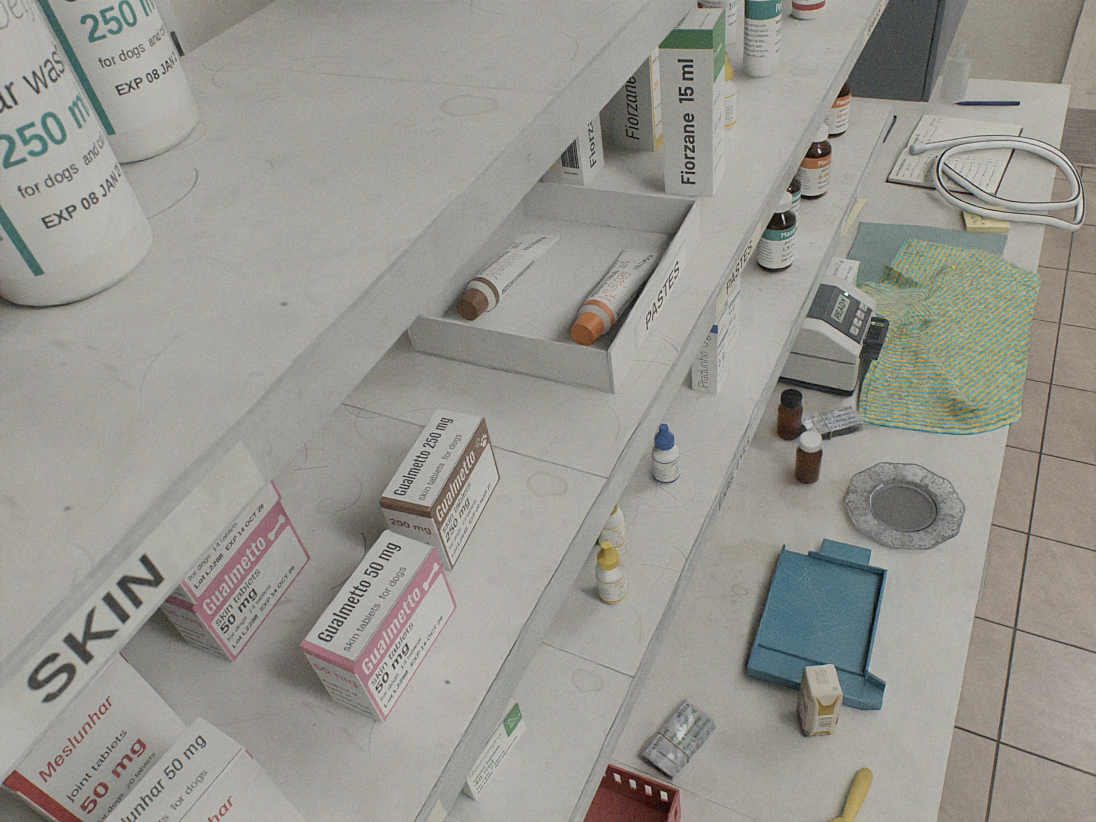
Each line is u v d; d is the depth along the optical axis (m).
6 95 0.264
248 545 0.490
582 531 0.532
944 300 1.561
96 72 0.358
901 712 1.048
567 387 0.629
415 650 0.472
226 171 0.372
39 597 0.215
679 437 0.932
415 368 0.668
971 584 1.158
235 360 0.274
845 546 1.209
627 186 0.818
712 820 0.989
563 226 0.778
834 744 1.032
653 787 0.964
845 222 1.196
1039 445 2.437
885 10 1.505
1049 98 2.037
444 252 0.323
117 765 0.416
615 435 0.588
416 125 0.379
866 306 1.424
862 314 1.409
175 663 0.505
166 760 0.359
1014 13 3.176
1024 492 2.330
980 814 1.778
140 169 0.385
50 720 0.214
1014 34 3.222
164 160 0.388
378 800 0.430
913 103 2.108
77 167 0.288
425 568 0.462
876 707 1.049
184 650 0.510
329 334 0.276
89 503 0.237
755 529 1.270
